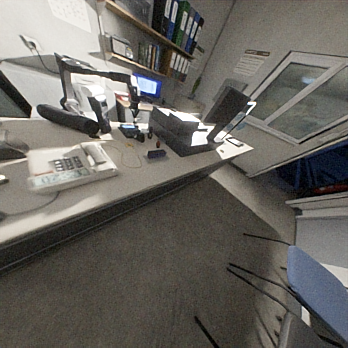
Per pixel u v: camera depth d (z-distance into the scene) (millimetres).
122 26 1159
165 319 625
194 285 769
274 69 1424
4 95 999
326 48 1089
